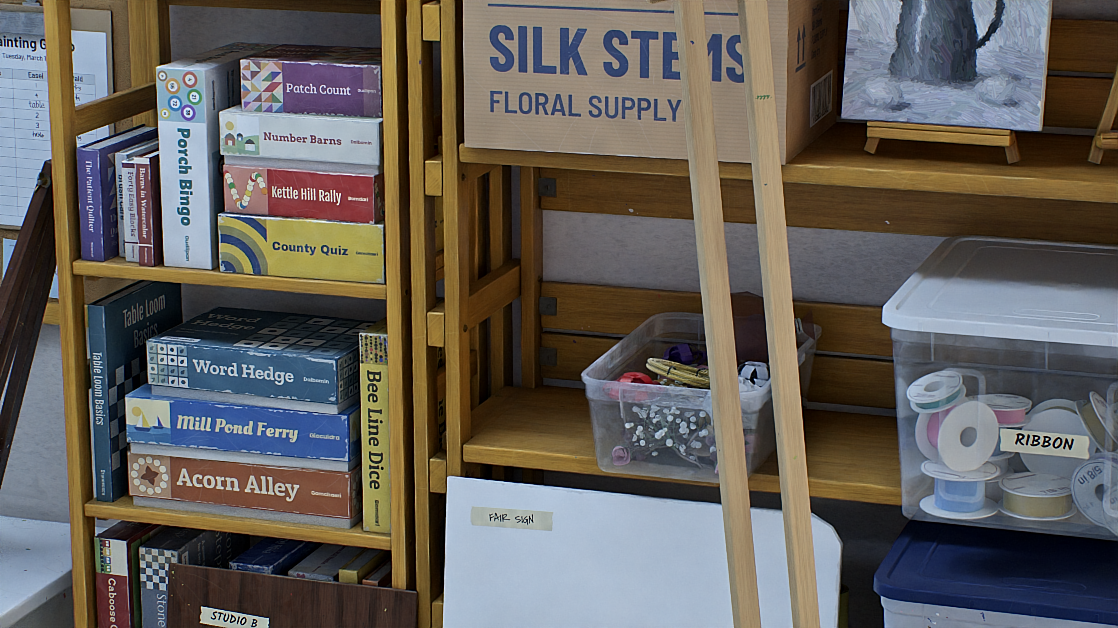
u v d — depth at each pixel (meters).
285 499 3.110
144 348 3.240
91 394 3.497
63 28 3.058
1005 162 2.807
